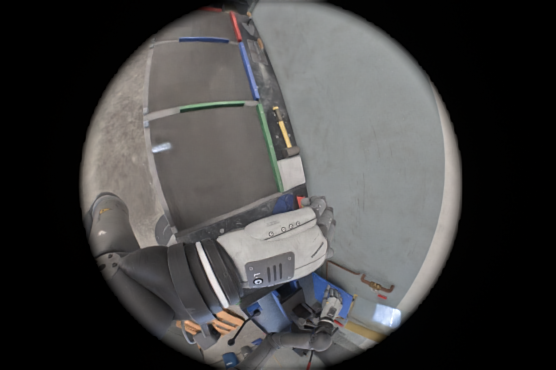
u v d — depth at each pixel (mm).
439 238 196
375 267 475
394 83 225
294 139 743
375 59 229
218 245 80
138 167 795
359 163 468
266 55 619
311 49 399
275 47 550
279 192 702
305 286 917
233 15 419
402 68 173
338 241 688
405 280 312
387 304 383
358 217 537
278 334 328
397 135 297
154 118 358
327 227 112
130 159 741
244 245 82
